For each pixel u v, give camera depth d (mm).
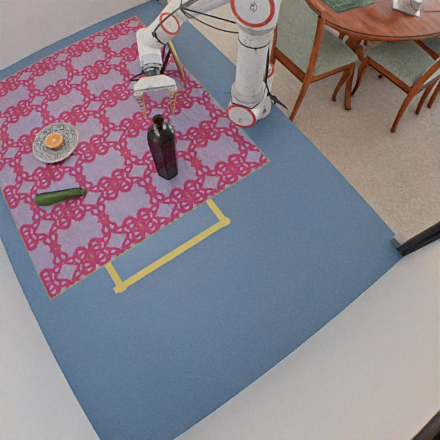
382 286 910
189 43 1473
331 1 1876
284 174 1211
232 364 959
